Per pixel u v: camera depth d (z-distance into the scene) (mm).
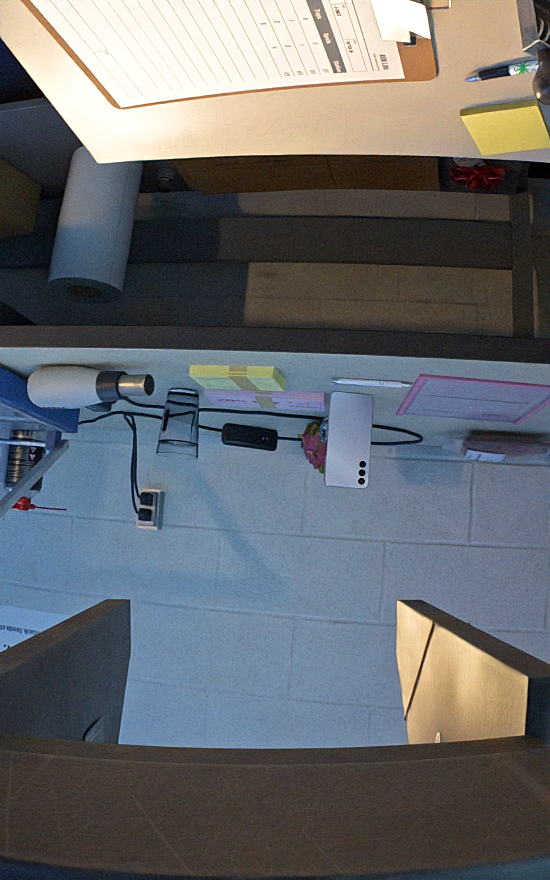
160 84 654
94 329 1182
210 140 760
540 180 1902
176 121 725
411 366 1129
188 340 1149
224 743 1775
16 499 1404
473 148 722
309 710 1756
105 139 766
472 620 1728
